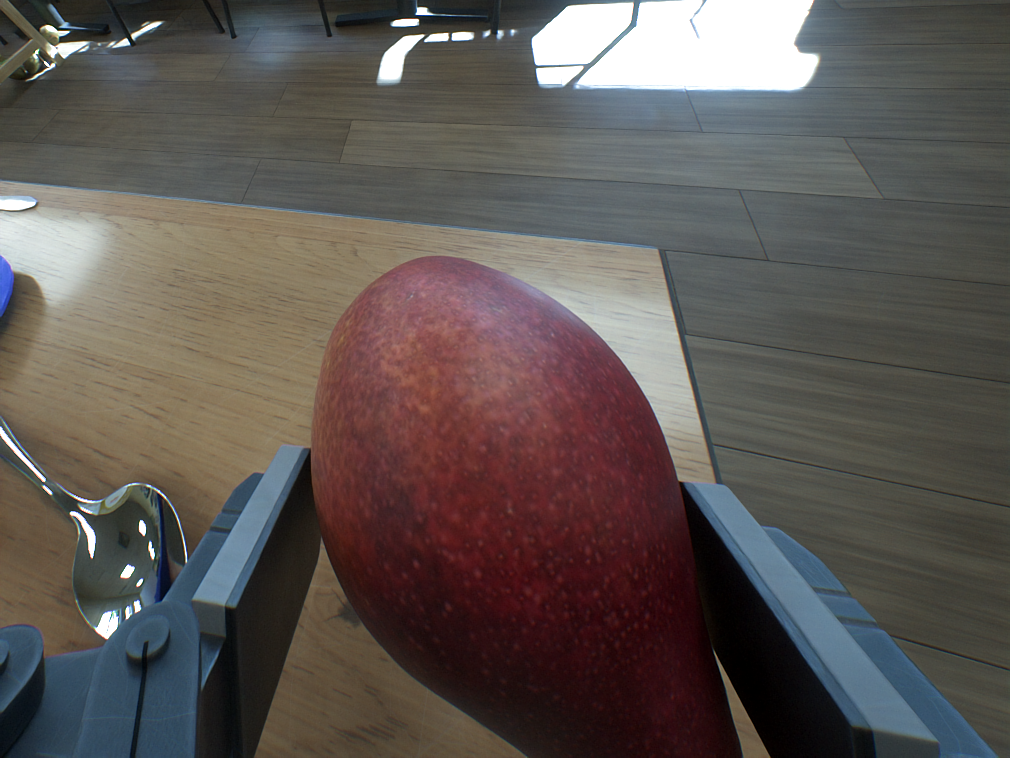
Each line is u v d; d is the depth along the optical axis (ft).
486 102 4.544
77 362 0.901
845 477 2.271
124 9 7.707
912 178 3.217
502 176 3.901
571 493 0.198
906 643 1.904
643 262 0.821
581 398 0.222
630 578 0.193
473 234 0.925
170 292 0.969
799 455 2.357
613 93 4.301
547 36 5.063
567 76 4.574
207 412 0.790
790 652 0.172
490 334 0.243
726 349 2.734
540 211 3.603
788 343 2.695
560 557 0.190
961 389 2.410
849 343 2.639
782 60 4.178
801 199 3.267
